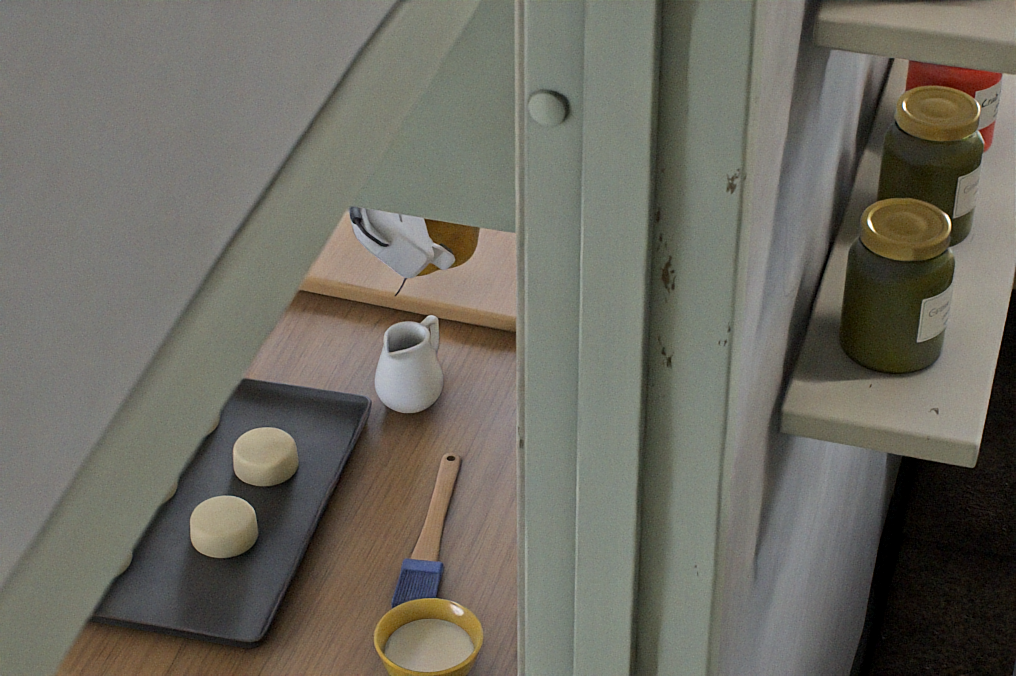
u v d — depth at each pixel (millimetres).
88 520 414
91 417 409
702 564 1335
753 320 1328
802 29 1314
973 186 1606
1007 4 1312
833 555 2212
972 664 3116
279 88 480
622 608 1356
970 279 1602
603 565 1339
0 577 382
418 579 1935
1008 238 1642
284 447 2044
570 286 1238
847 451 2185
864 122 1774
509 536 1993
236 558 1966
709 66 1128
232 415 2124
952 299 1583
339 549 1981
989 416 3550
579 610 1368
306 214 503
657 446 1289
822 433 1487
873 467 2608
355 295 2267
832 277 1605
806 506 1826
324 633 1897
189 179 438
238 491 2037
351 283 2267
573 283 1236
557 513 1344
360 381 2171
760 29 1126
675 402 1266
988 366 1521
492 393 2155
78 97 385
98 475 415
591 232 1194
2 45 355
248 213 475
